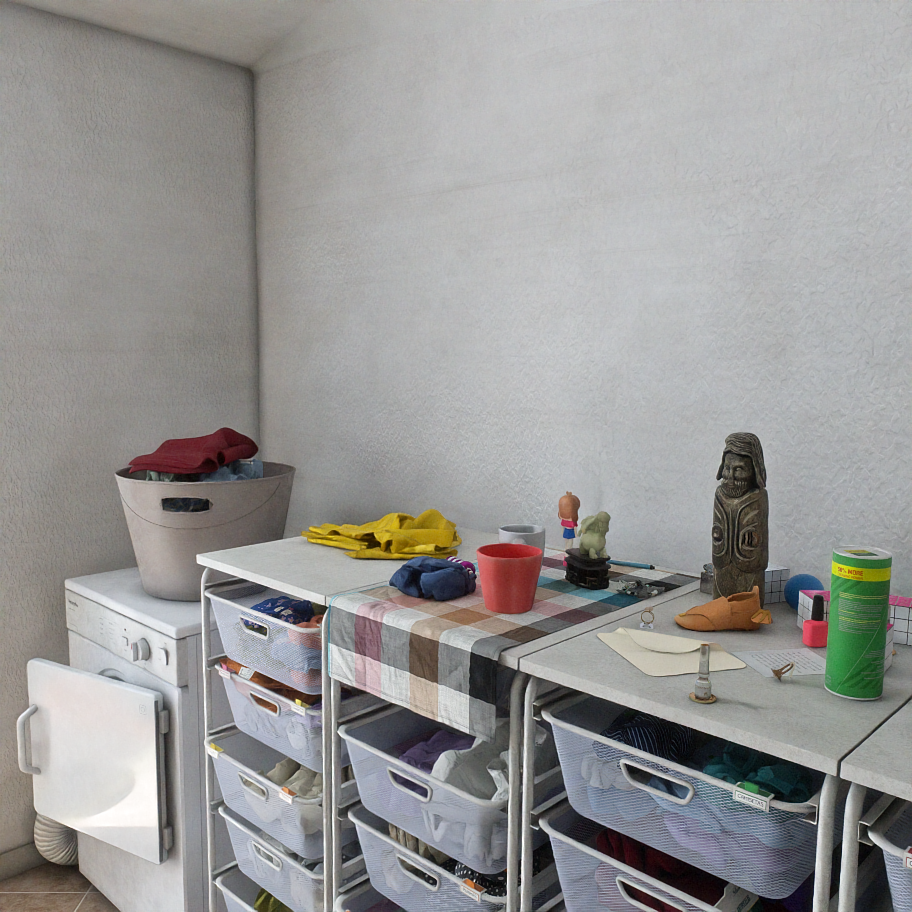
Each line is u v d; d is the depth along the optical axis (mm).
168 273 2591
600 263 1901
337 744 1511
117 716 1996
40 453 2369
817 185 1568
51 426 2384
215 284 2706
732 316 1700
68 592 2289
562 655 1203
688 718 1015
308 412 2678
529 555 1444
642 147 1807
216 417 2751
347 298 2506
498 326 2118
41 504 2383
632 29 1802
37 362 2342
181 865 1971
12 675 2368
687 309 1766
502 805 1244
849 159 1527
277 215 2708
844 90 1524
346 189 2471
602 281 1901
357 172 2432
